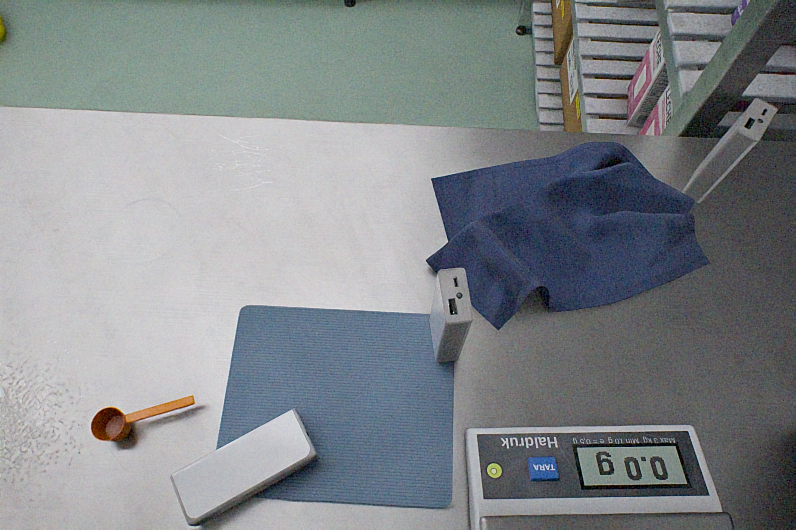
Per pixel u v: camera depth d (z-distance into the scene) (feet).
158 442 1.700
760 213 2.009
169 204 2.018
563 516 1.460
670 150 2.112
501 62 6.087
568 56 4.806
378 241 1.963
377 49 6.154
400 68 6.051
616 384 1.771
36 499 1.638
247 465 1.596
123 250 1.947
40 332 1.833
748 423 1.726
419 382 1.759
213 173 2.069
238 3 6.413
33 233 1.972
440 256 1.879
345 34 6.236
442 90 5.938
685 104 2.259
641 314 1.861
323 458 1.670
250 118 2.165
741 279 1.910
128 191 2.039
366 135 2.136
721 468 1.675
